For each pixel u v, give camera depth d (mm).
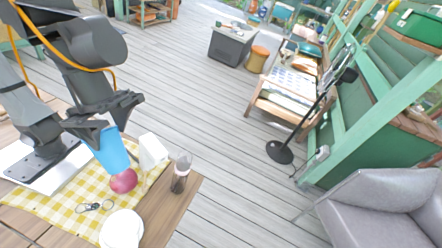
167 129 1769
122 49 299
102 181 573
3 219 455
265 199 1519
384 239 989
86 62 282
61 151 572
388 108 1088
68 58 295
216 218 1307
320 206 1196
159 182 620
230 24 2964
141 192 581
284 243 1312
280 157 1873
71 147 596
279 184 1665
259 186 1593
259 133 2092
